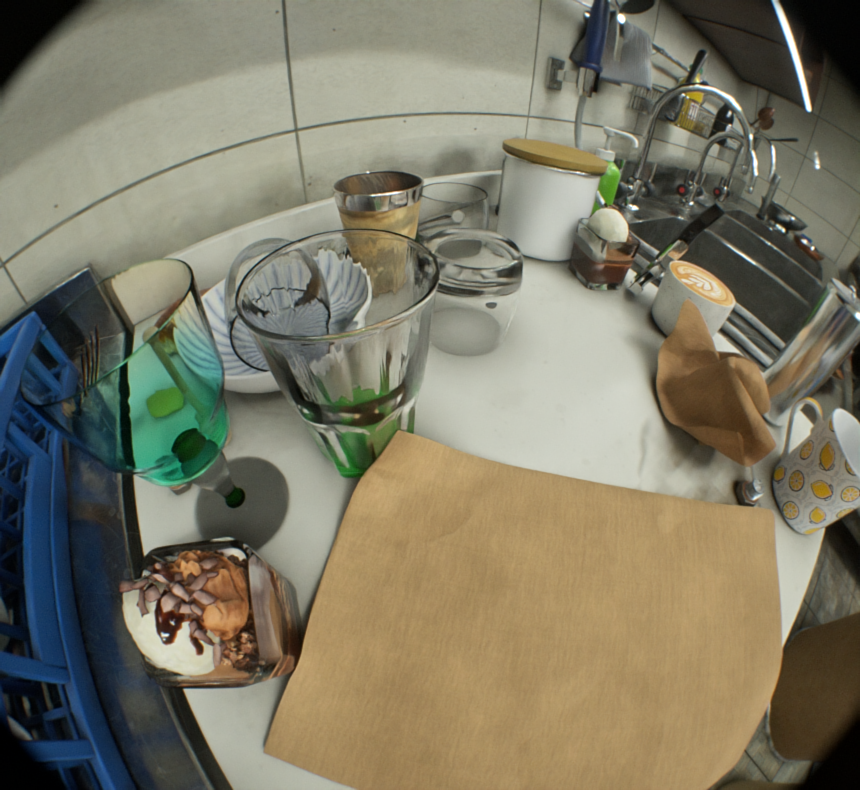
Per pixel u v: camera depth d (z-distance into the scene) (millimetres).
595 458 236
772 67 350
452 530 203
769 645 132
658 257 329
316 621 158
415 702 140
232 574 119
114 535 181
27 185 157
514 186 357
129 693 116
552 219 360
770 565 169
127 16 110
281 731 120
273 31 214
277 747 114
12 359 160
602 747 116
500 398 269
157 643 79
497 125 454
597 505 211
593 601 172
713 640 145
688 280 287
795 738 351
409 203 263
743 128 368
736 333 348
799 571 162
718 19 280
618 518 205
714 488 217
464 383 277
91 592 151
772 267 745
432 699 141
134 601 85
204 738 122
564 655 154
